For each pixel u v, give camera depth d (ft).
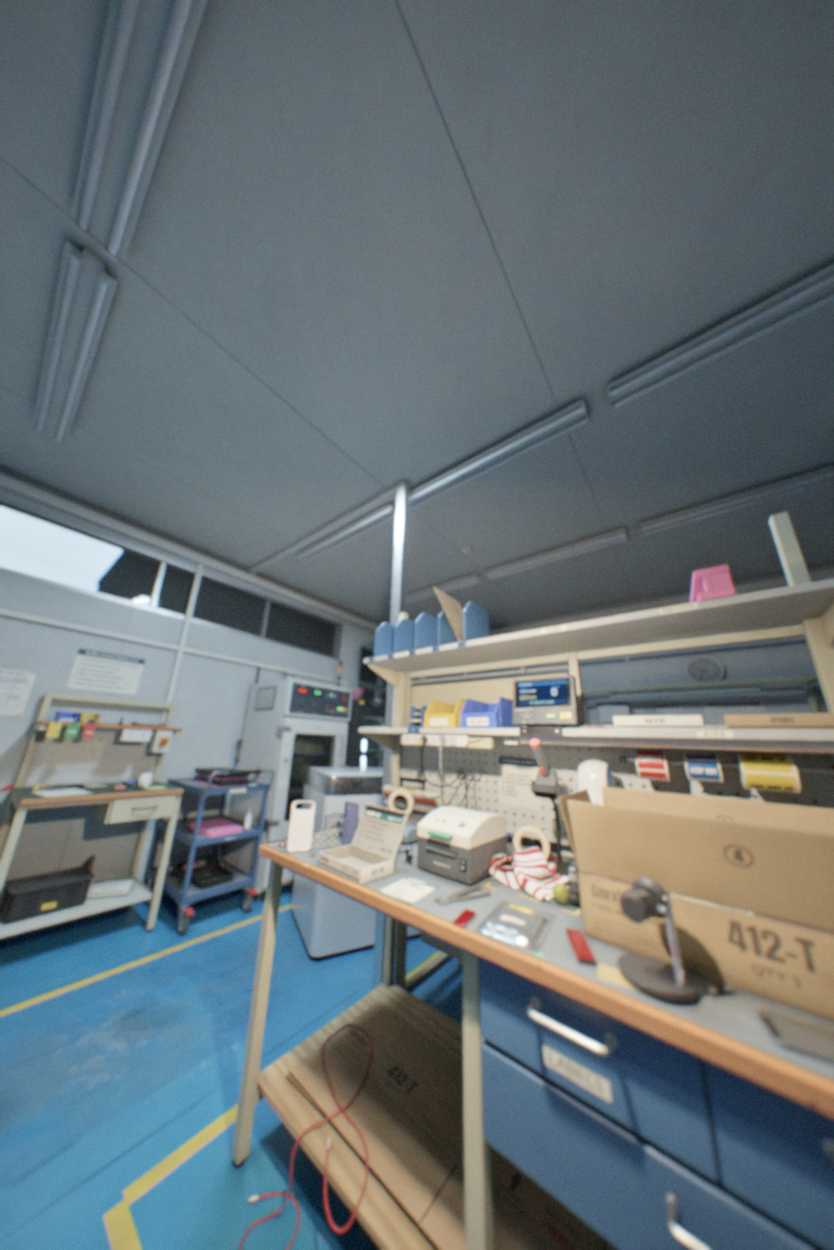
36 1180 3.122
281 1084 3.512
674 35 2.846
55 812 7.675
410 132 3.348
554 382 5.577
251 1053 3.492
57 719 7.375
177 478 8.011
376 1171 2.790
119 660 8.958
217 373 5.650
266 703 10.427
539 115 3.230
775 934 1.831
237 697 11.187
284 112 3.268
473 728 4.207
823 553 9.898
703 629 3.596
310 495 8.391
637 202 3.718
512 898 2.867
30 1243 2.740
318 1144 3.005
